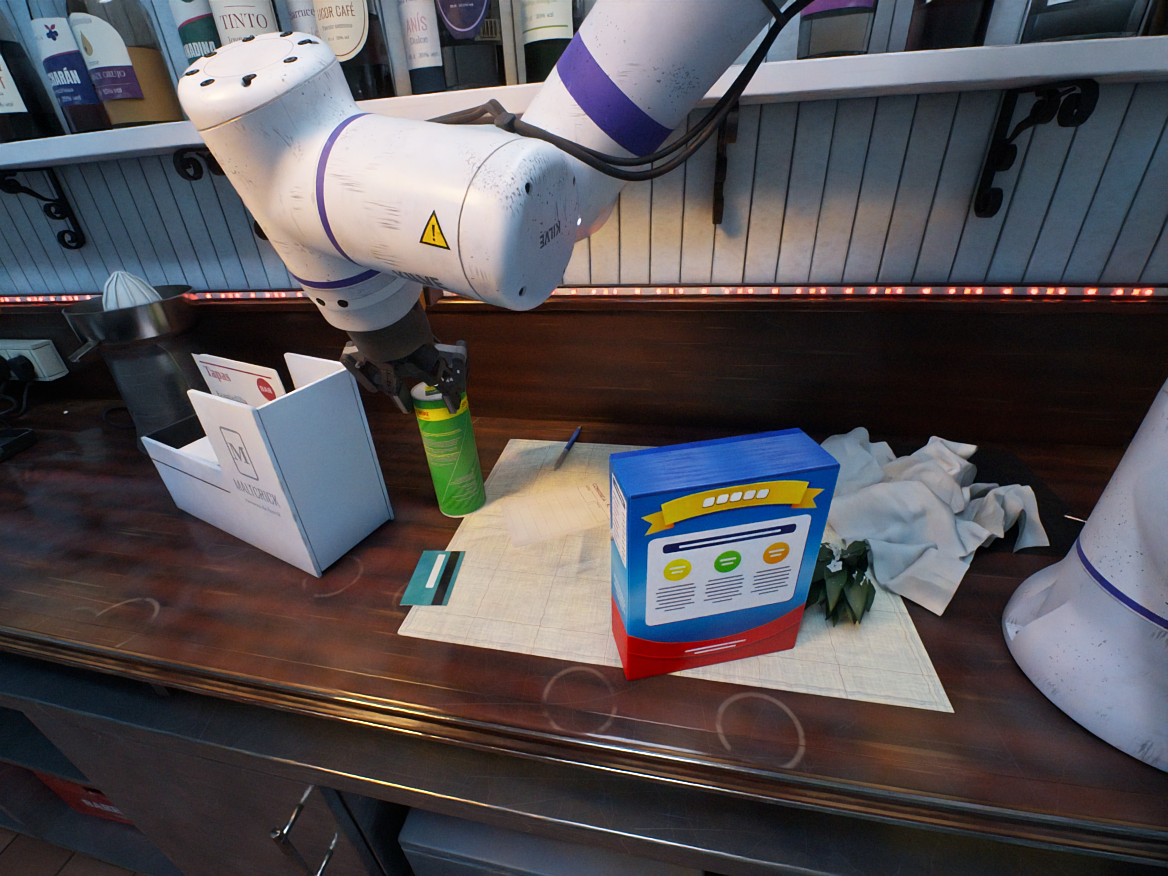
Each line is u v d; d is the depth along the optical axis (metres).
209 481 0.629
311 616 0.548
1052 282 0.669
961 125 0.609
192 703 0.631
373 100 0.585
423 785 0.534
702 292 0.753
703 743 0.408
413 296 0.445
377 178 0.291
